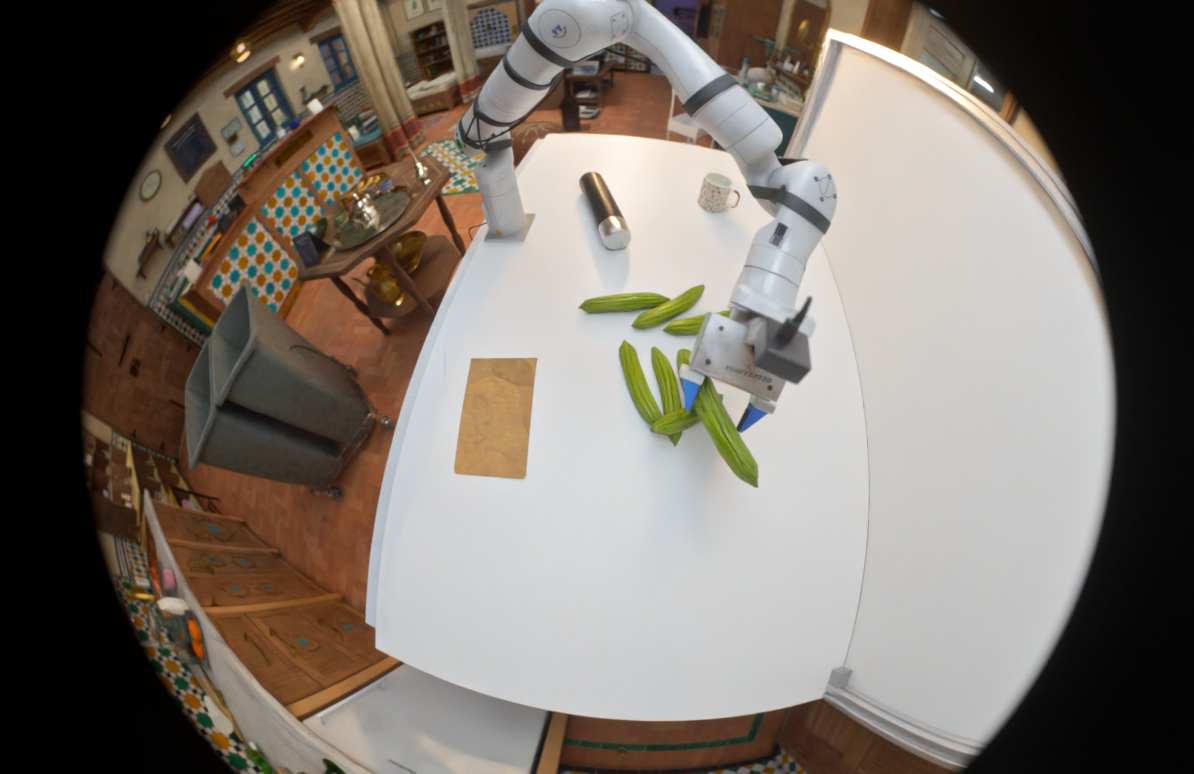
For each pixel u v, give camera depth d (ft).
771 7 2.567
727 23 3.719
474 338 2.078
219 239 2.641
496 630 1.461
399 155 7.225
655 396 1.922
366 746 0.885
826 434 1.819
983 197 0.475
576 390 1.940
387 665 2.211
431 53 8.666
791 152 2.621
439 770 0.990
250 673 0.674
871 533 1.532
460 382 1.969
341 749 0.693
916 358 1.331
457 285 2.262
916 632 0.800
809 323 0.825
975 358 0.823
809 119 2.085
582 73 6.841
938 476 1.051
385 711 1.444
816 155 2.234
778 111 3.870
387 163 7.434
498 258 2.332
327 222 2.695
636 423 1.867
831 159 1.983
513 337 2.073
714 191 2.304
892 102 0.838
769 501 1.692
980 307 0.745
